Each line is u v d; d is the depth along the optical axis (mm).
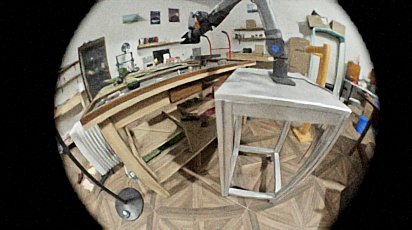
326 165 628
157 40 1982
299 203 450
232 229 406
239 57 2577
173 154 644
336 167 551
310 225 253
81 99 833
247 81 320
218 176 784
